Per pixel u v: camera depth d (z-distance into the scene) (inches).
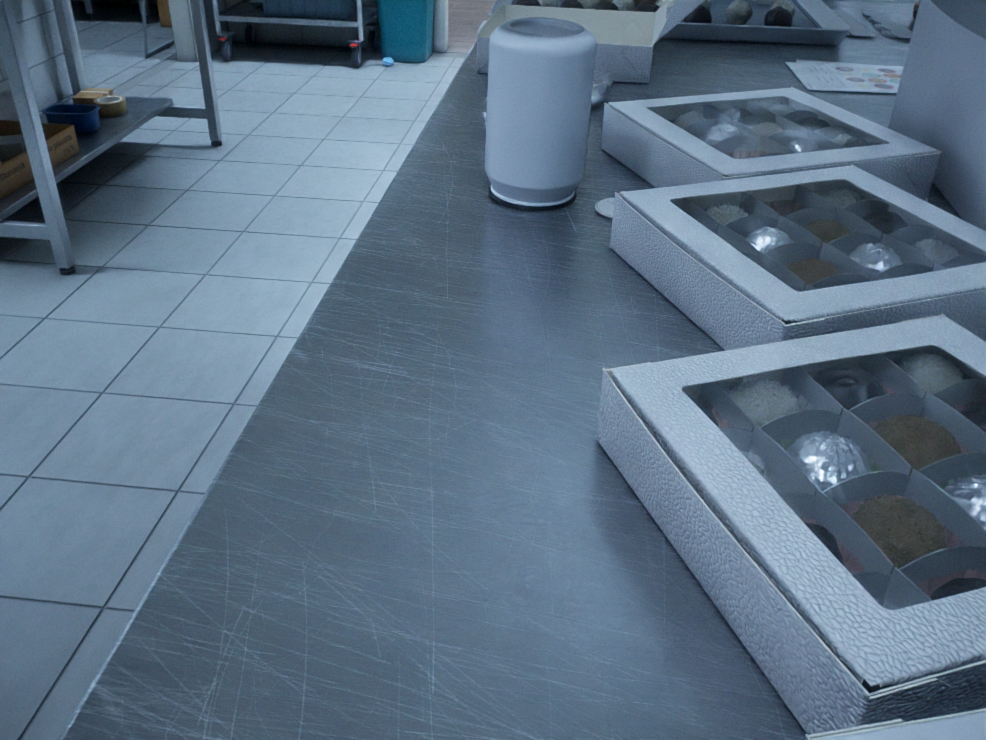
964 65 23.06
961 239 18.79
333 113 150.50
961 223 19.51
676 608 11.95
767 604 10.61
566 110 21.95
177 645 11.27
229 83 164.74
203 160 130.17
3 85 120.01
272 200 117.91
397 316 18.50
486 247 21.42
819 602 10.15
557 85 21.52
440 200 23.85
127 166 127.48
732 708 10.65
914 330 15.50
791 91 28.19
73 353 85.07
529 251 21.27
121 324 90.04
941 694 9.57
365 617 11.72
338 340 17.64
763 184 21.28
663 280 19.26
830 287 16.74
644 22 38.89
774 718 10.54
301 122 146.05
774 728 10.43
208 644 11.30
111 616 58.14
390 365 16.90
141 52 182.85
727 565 11.36
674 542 12.80
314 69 174.24
